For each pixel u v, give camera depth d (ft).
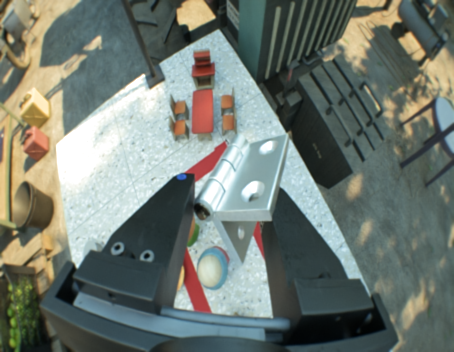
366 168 4.334
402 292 3.441
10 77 6.218
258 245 1.455
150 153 1.698
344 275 0.254
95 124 1.819
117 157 1.702
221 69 1.932
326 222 1.479
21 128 5.183
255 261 1.424
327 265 0.268
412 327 3.156
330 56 5.357
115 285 0.188
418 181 4.159
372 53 5.454
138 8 2.713
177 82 1.907
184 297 1.368
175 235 0.288
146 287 0.194
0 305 2.525
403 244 3.752
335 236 1.444
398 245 3.759
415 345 3.003
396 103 4.879
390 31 5.878
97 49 5.848
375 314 0.208
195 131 1.544
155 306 0.192
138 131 1.767
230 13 2.533
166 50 2.825
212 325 0.195
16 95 5.738
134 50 5.666
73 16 6.765
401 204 4.023
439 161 4.291
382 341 0.169
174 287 0.285
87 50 5.895
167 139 1.730
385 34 5.796
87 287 0.187
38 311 3.031
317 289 0.211
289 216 0.353
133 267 0.211
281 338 0.230
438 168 4.230
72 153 1.740
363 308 0.188
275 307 0.277
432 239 3.688
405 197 4.063
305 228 0.331
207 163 1.651
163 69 1.967
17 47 5.206
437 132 3.068
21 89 5.793
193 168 1.643
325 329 0.202
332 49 5.446
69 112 5.149
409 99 4.931
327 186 2.540
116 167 1.674
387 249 3.760
